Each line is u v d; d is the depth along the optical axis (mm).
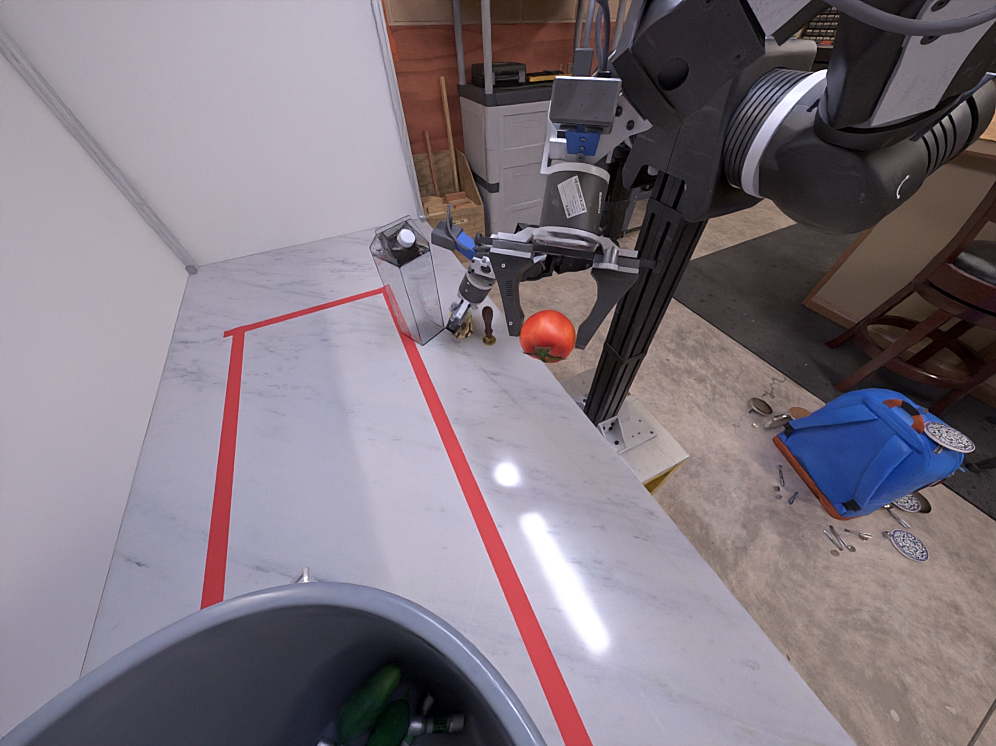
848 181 248
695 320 1901
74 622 359
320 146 872
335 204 978
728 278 2184
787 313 1926
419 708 318
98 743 162
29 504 361
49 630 337
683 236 441
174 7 629
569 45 2161
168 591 397
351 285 847
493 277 542
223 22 667
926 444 890
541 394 600
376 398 596
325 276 877
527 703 331
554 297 2064
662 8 187
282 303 796
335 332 722
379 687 276
